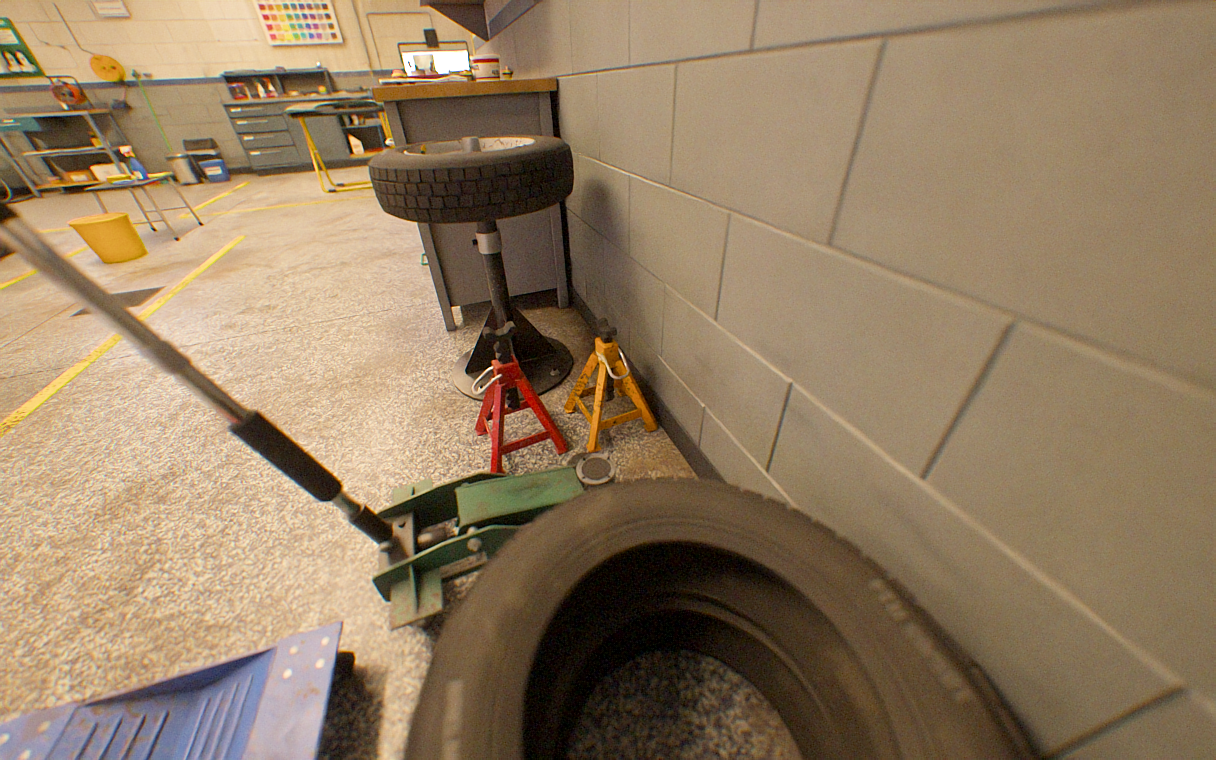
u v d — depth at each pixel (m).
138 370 1.652
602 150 1.208
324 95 5.578
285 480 1.135
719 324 0.842
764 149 0.617
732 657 0.718
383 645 0.783
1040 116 0.333
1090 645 0.379
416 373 1.539
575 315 1.865
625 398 1.359
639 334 1.264
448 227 1.598
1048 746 0.432
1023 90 0.339
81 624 0.842
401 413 1.350
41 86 5.100
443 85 1.338
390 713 0.696
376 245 2.884
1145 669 0.347
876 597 0.470
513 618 0.475
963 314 0.416
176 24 5.200
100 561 0.958
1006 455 0.408
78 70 5.131
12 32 4.817
